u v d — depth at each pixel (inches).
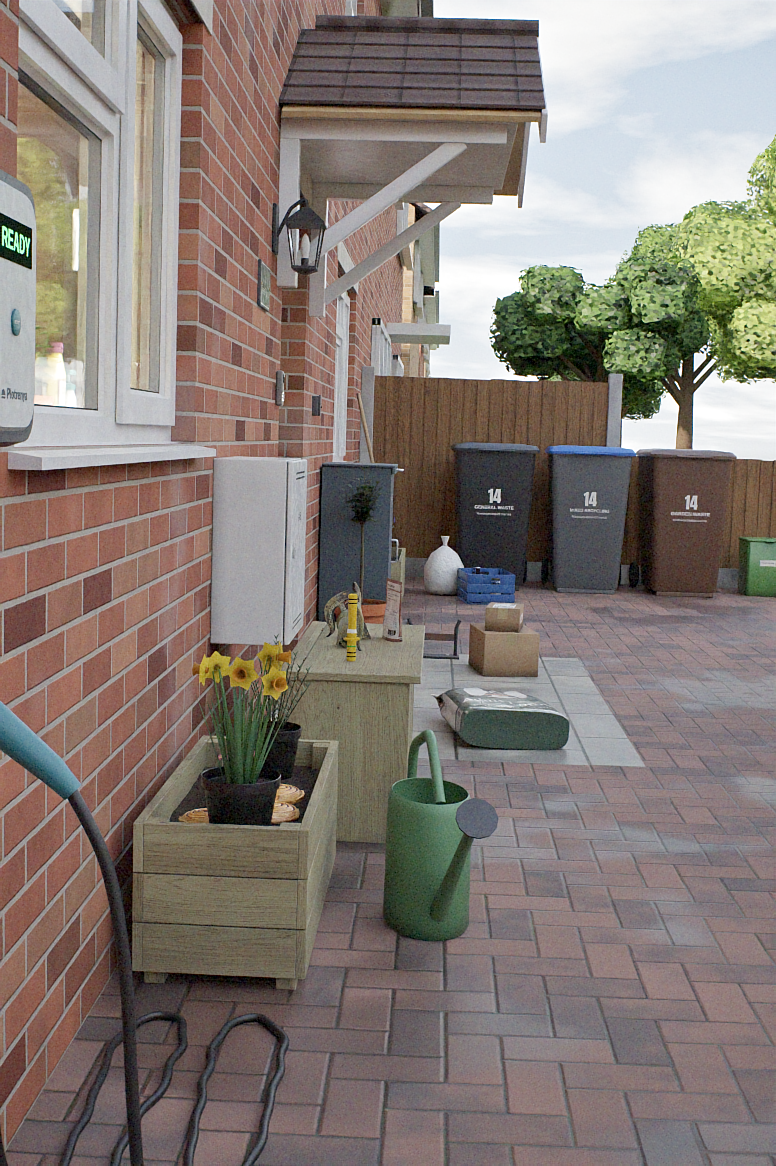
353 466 284.37
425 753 189.52
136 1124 59.98
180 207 135.47
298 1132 84.99
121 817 110.38
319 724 145.89
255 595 150.84
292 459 156.02
